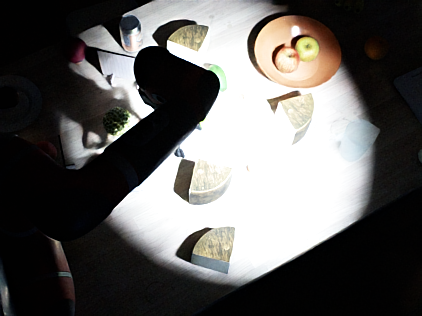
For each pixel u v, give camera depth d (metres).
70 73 2.104
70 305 1.471
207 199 1.910
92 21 2.496
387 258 2.856
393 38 2.211
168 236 1.904
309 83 2.092
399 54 2.187
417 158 2.038
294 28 2.170
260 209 1.949
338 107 2.097
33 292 1.442
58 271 1.481
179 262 1.875
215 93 1.384
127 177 1.206
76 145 2.005
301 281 2.799
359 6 2.189
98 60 2.127
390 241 2.887
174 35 2.059
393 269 2.837
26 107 2.043
